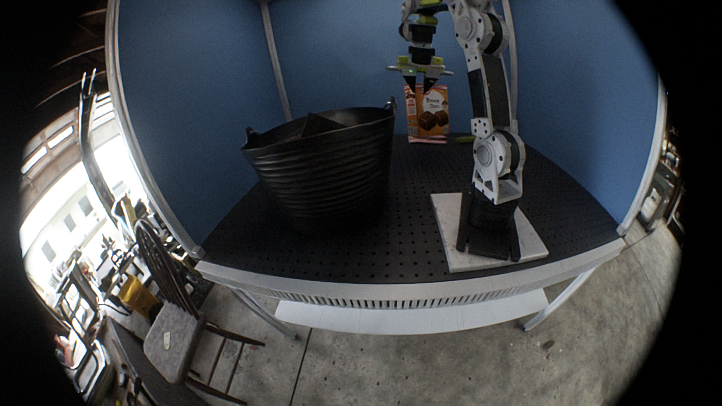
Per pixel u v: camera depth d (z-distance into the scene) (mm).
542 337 478
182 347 390
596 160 254
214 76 451
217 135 518
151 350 324
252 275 345
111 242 1181
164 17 157
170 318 492
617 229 153
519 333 568
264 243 420
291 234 433
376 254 346
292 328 886
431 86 467
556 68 312
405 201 467
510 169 238
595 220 225
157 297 1017
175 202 370
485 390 414
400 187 525
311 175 281
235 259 385
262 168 290
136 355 316
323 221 356
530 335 526
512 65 574
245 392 539
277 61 784
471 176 514
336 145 257
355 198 335
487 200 276
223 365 655
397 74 782
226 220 538
